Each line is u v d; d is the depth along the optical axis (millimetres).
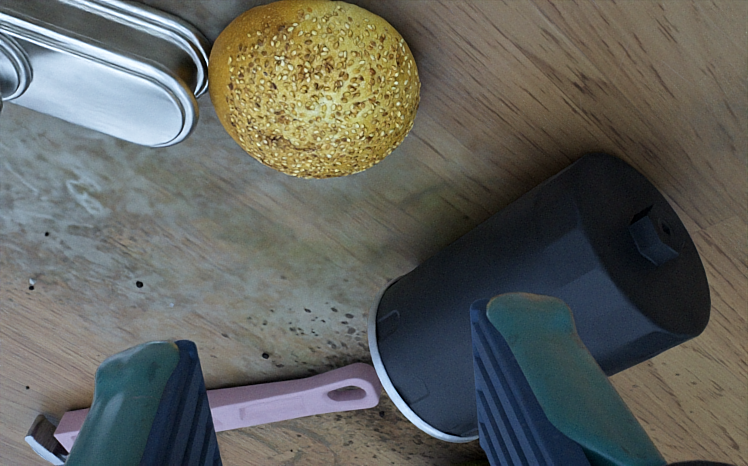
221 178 356
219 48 279
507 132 316
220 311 437
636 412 462
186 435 102
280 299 421
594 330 278
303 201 361
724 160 313
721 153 310
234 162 347
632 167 317
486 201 346
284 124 277
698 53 278
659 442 485
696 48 277
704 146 309
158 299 435
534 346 101
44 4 279
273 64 265
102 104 284
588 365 98
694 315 289
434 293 321
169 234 391
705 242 349
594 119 305
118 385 105
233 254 397
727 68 281
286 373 478
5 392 544
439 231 365
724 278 365
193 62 296
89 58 271
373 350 340
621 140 311
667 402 450
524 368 98
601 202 287
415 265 386
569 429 86
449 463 542
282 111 272
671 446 487
